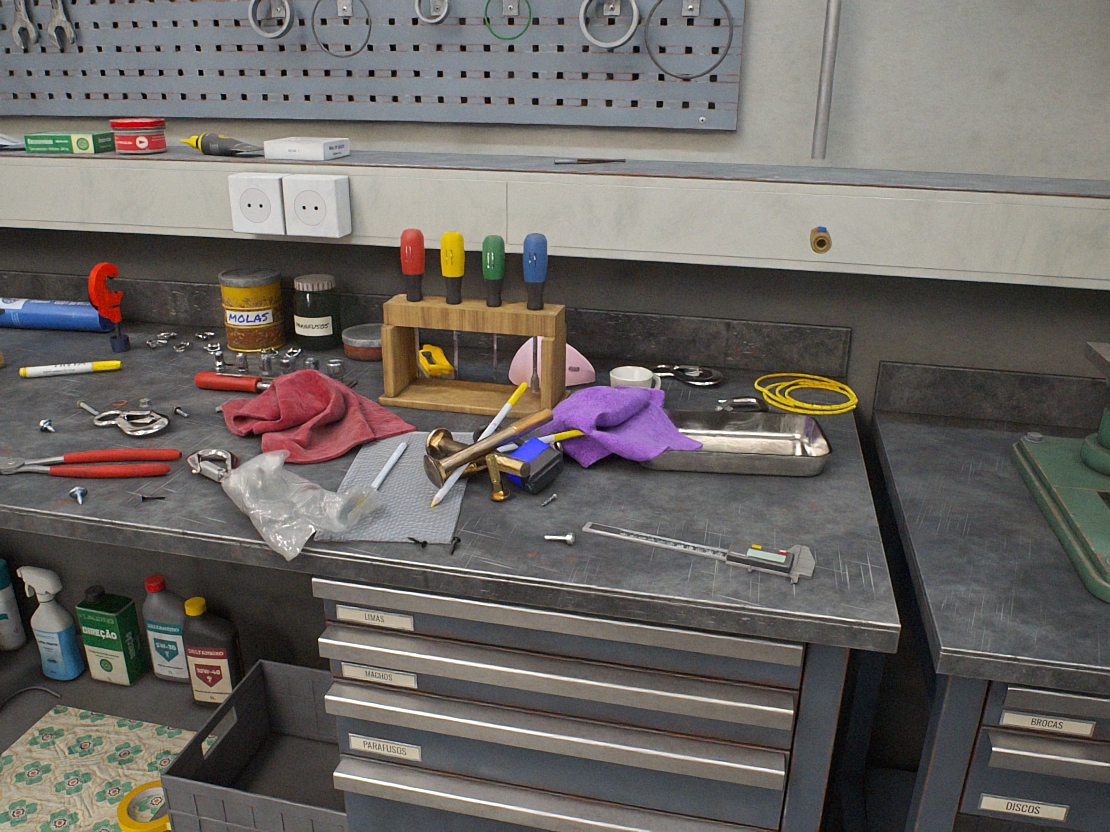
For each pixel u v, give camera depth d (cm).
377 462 108.5
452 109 139.0
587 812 99.7
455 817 106.9
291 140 133.9
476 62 135.6
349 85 141.2
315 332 148.2
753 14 126.6
